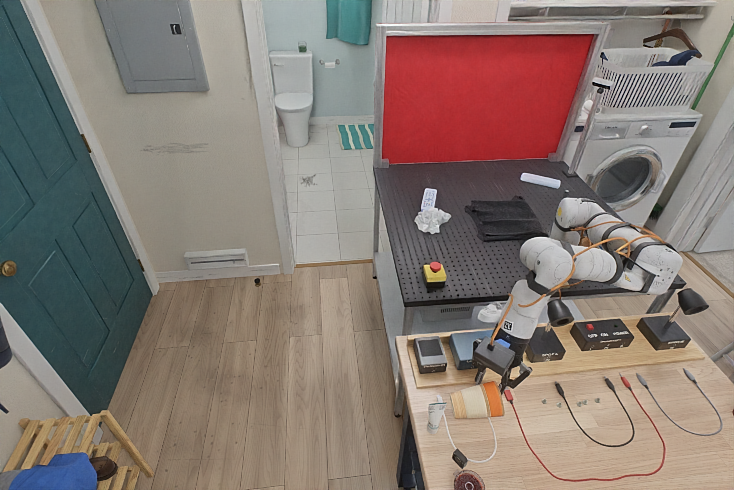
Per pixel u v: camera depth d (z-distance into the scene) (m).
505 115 2.097
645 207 2.834
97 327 1.897
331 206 3.317
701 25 2.608
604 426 0.972
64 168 1.739
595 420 0.984
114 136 2.009
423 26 1.755
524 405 1.012
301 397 2.005
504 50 1.893
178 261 2.532
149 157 2.097
